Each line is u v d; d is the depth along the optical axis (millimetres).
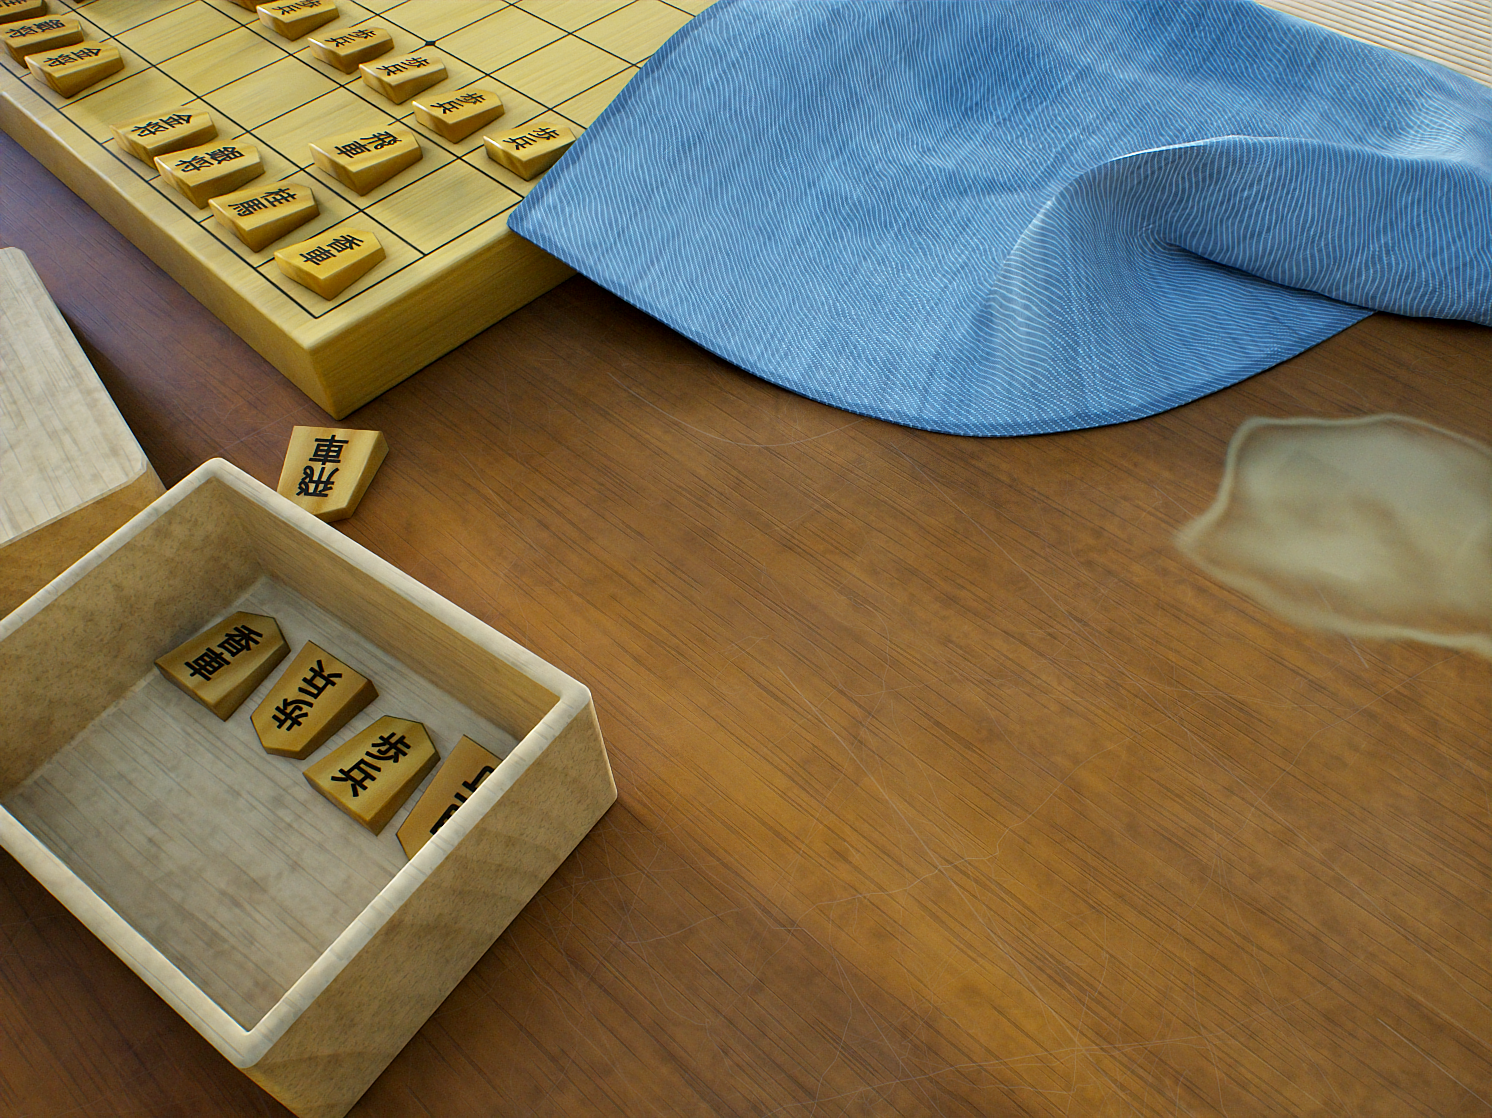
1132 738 310
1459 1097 252
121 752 313
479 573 353
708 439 383
